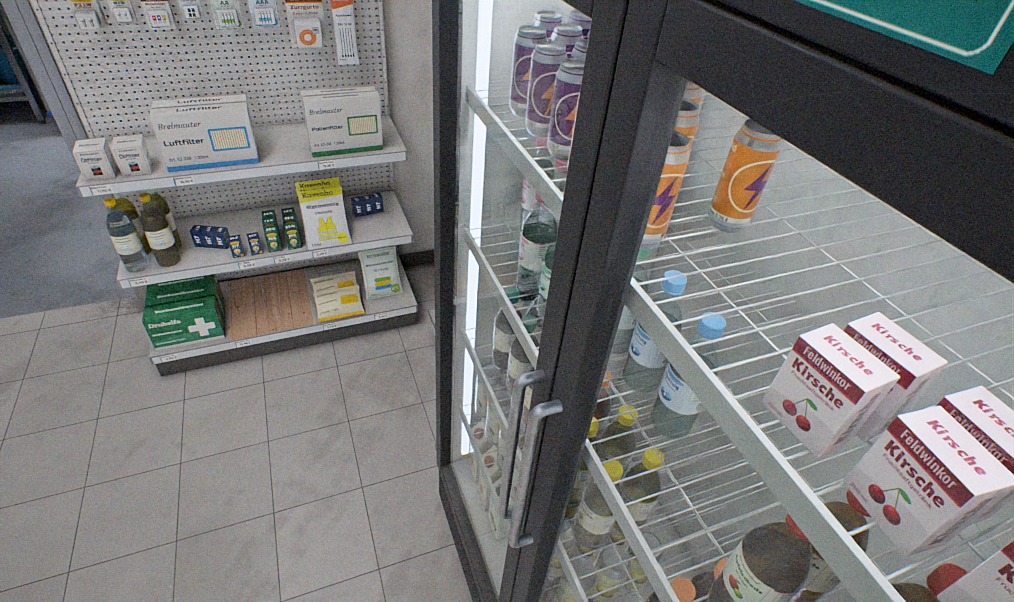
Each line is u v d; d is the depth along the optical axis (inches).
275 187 94.45
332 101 76.99
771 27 13.17
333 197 88.12
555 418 30.02
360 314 97.89
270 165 78.28
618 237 21.34
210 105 73.67
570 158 23.11
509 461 34.52
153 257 83.84
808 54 12.06
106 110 78.69
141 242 80.00
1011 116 8.77
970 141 9.49
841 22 11.07
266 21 74.43
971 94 9.22
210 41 77.92
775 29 13.06
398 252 114.87
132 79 77.47
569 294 25.71
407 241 92.77
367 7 82.22
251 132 75.79
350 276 100.93
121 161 72.32
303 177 95.09
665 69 17.37
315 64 84.59
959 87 9.36
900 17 10.01
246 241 88.26
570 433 29.36
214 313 88.00
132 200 87.56
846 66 11.37
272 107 86.27
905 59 10.08
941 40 9.47
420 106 97.04
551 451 31.52
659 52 16.64
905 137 10.48
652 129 18.66
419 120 98.58
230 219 92.46
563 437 29.49
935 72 9.66
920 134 10.22
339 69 86.25
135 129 81.48
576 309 25.16
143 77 77.80
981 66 9.00
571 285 25.37
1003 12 8.61
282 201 96.46
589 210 22.39
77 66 74.37
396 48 89.58
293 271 105.35
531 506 36.98
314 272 105.65
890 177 10.88
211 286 91.22
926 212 10.37
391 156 83.73
